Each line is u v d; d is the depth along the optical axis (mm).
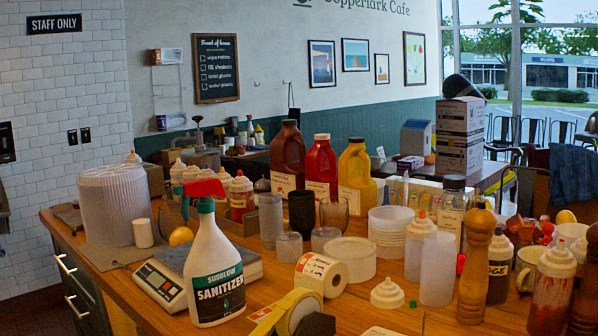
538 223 1167
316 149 1400
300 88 4306
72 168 2779
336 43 4615
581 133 4668
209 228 746
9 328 2359
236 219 1226
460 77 3467
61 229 1301
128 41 2956
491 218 666
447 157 3015
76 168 2801
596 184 2407
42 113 2569
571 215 1045
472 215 679
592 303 571
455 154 2965
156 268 909
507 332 674
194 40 3344
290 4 4058
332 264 839
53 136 2649
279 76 4083
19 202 2514
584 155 2453
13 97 2403
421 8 5864
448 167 3024
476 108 2948
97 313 1233
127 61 2977
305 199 1128
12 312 2501
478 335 679
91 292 1252
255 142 3743
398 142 5775
